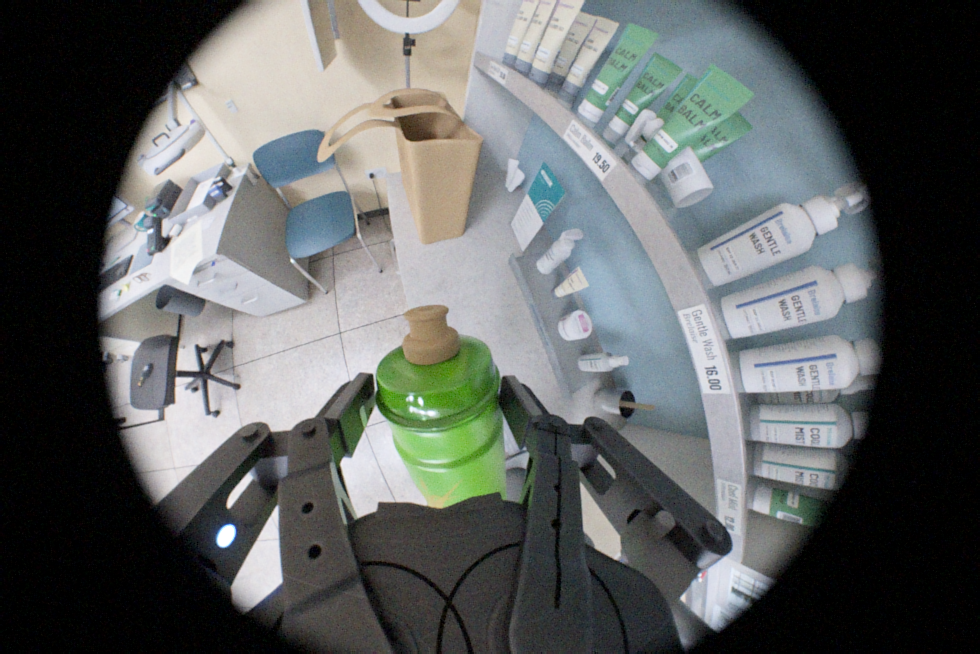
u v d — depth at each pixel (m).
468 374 0.075
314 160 0.638
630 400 0.364
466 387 0.071
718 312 0.198
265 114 0.374
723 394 0.093
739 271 0.101
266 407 0.740
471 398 0.073
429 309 0.089
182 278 0.286
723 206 0.155
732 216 0.148
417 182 0.251
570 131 0.160
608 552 0.333
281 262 0.774
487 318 0.407
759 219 0.076
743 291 0.105
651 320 0.321
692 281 0.109
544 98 0.165
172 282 0.273
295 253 0.714
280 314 0.938
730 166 0.126
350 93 0.518
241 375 0.726
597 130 0.282
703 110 0.075
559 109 0.157
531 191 0.381
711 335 0.101
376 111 0.189
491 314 0.413
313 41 0.173
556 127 0.173
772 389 0.078
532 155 0.481
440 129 0.352
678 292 0.122
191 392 0.495
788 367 0.066
